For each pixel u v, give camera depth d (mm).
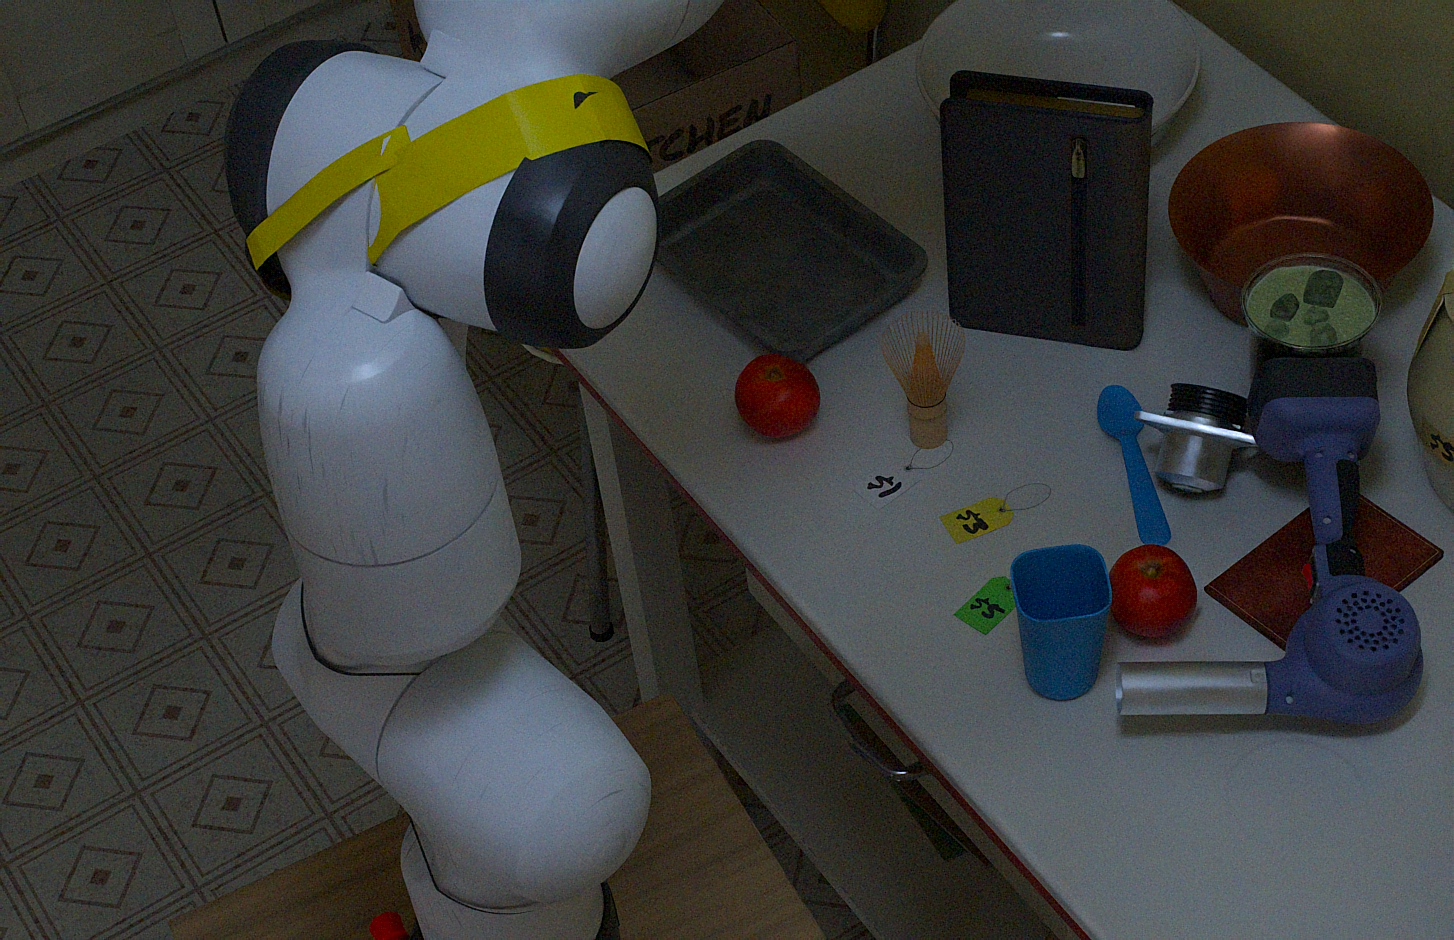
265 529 3103
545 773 1370
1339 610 1747
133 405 3260
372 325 1232
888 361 2066
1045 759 1801
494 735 1382
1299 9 2218
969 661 1863
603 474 2356
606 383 2079
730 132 2570
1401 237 2049
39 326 3370
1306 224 2118
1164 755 1794
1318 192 2109
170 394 3267
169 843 2817
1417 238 1999
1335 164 2092
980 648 1870
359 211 1225
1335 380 1837
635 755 1404
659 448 2029
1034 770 1796
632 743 1855
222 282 3394
